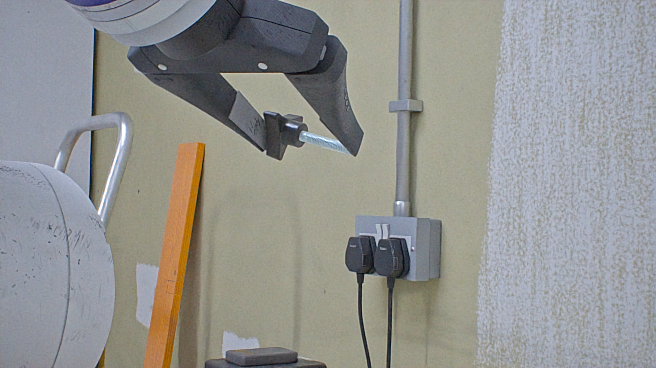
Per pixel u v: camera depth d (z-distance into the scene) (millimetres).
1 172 532
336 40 569
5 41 2357
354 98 1466
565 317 1083
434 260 1268
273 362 1303
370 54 1433
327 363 1507
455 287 1248
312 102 600
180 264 1889
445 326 1263
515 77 1165
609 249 1032
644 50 1001
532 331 1127
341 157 1492
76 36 2458
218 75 655
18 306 491
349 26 1485
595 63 1058
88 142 2474
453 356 1247
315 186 1555
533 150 1135
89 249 537
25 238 503
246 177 1764
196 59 583
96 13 500
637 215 1002
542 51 1128
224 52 563
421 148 1320
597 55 1056
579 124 1075
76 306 523
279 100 1667
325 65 563
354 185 1458
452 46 1270
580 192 1070
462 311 1235
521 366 1140
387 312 1375
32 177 545
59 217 531
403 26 1325
